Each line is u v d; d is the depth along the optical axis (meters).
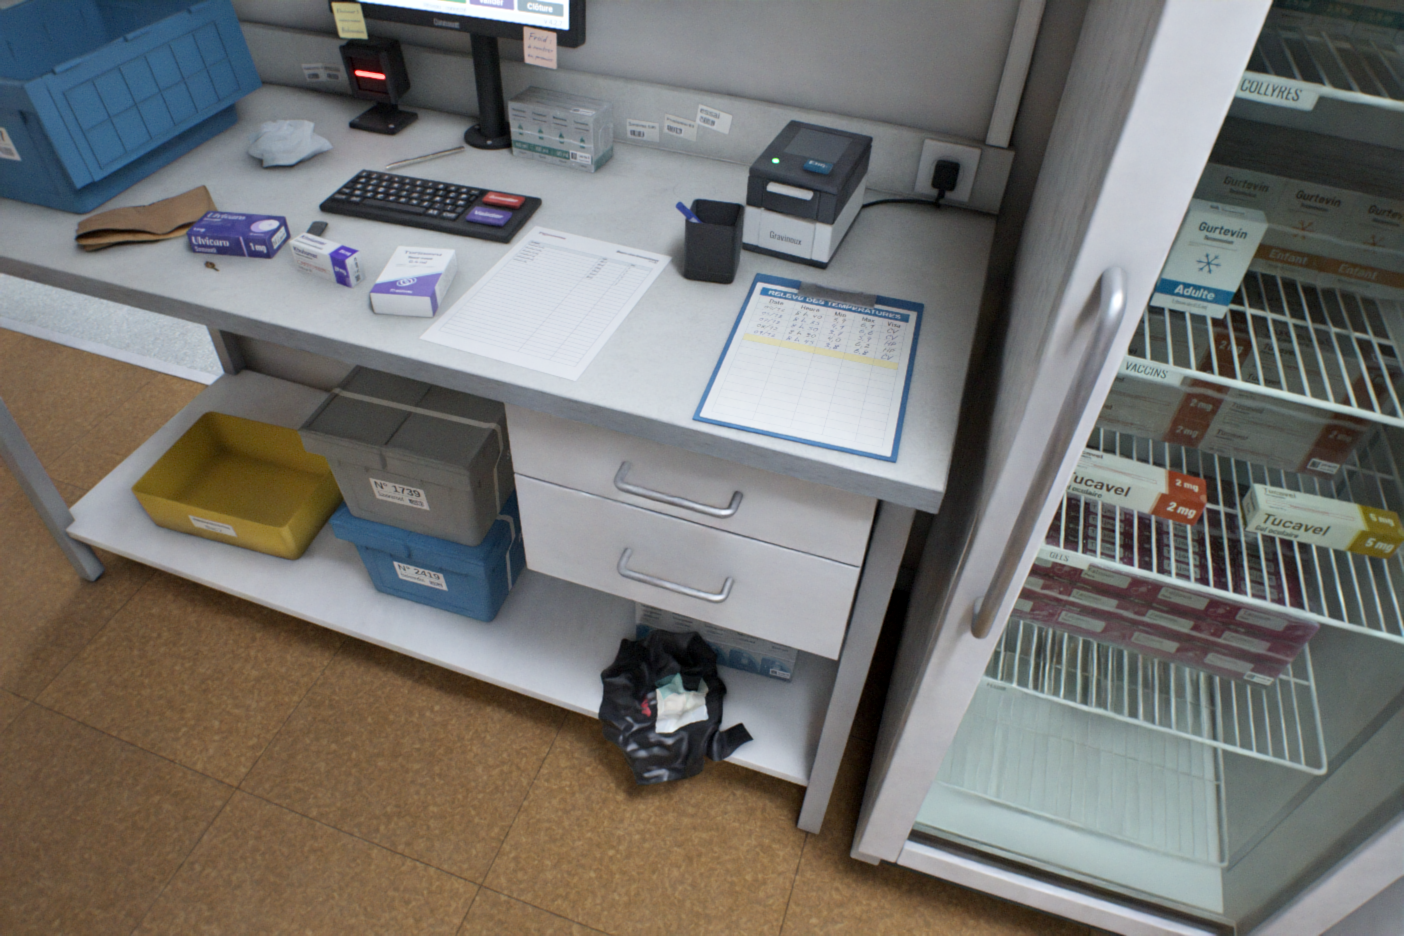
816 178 1.175
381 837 1.583
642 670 1.624
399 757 1.695
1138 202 0.647
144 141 1.304
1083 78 0.983
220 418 1.957
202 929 1.453
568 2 1.221
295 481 1.959
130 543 1.819
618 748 1.728
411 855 1.562
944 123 1.345
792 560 1.118
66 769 1.640
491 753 1.709
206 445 1.967
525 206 1.318
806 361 1.087
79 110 1.201
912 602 1.762
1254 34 0.555
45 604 1.906
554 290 1.183
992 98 1.299
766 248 1.258
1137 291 0.691
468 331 1.112
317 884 1.518
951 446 0.996
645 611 1.623
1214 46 0.567
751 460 1.002
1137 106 0.606
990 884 1.359
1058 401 0.778
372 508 1.566
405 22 1.312
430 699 1.787
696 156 1.481
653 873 1.559
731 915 1.513
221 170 1.399
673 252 1.263
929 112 1.342
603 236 1.287
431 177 1.399
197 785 1.633
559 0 1.223
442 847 1.575
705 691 1.610
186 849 1.547
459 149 1.460
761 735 1.570
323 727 1.732
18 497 2.125
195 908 1.477
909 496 0.962
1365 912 1.217
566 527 1.221
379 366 1.099
